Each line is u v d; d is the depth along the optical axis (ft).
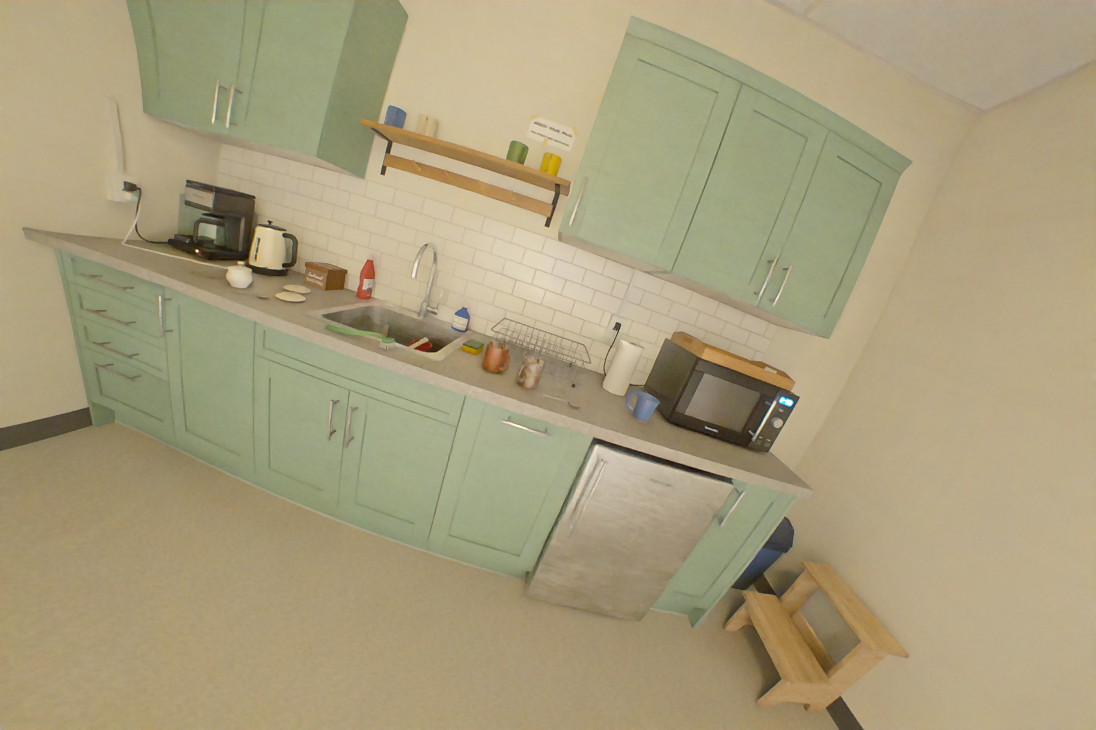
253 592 2.811
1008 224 3.146
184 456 3.865
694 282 3.668
